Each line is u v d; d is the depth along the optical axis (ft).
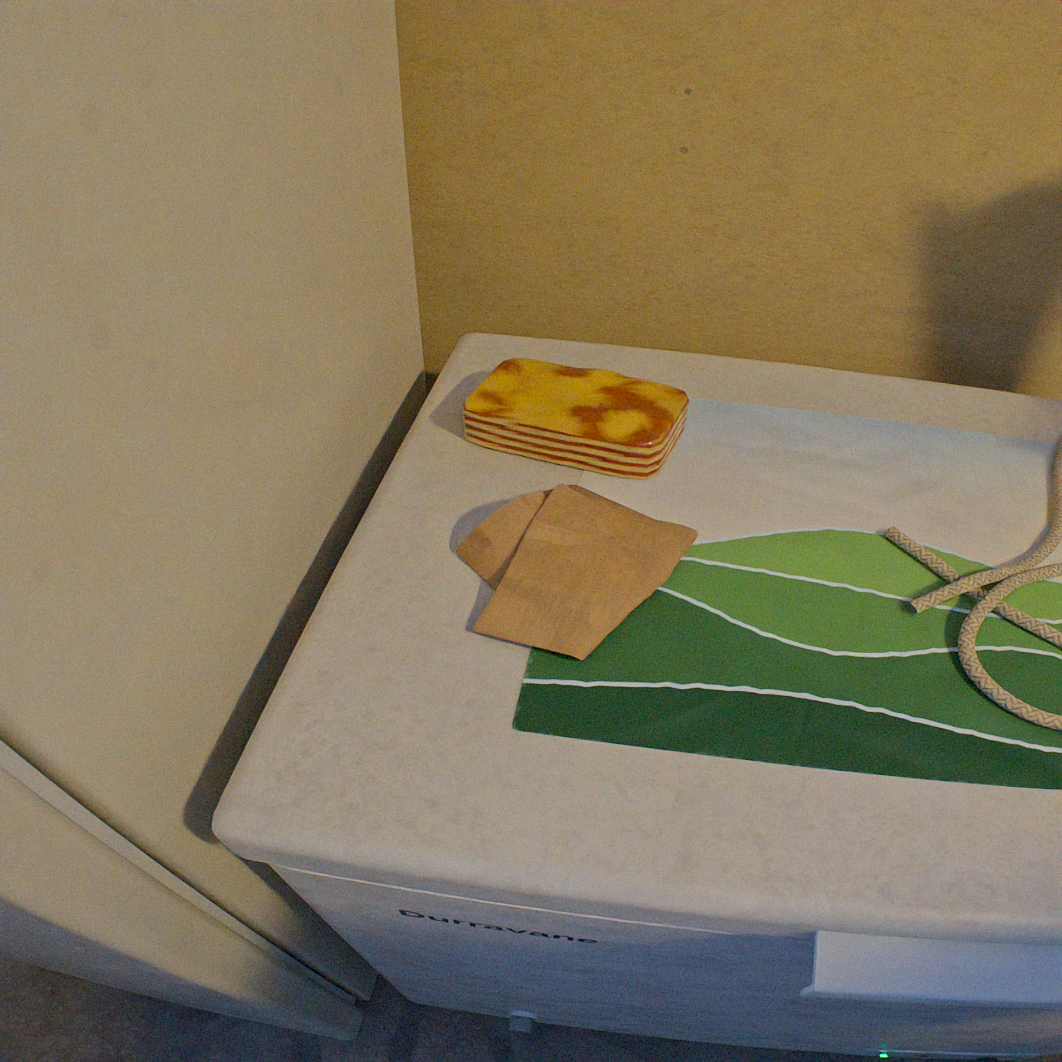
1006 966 1.179
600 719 1.455
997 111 1.901
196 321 1.215
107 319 1.003
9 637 0.934
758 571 1.721
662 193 2.289
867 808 1.333
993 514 1.864
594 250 2.483
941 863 1.258
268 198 1.335
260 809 1.314
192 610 1.383
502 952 1.833
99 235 0.942
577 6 1.865
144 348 1.099
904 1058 3.210
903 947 1.211
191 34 0.983
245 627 1.605
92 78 0.834
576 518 1.698
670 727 1.445
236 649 1.581
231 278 1.285
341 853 1.278
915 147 2.035
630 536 1.688
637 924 1.394
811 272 2.424
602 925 1.437
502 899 1.321
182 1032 3.256
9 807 0.964
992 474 1.970
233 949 1.759
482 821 1.312
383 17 1.576
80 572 1.057
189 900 1.603
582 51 1.968
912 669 1.541
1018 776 1.370
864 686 1.512
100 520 1.082
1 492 0.881
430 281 2.666
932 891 1.223
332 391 1.822
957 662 1.552
